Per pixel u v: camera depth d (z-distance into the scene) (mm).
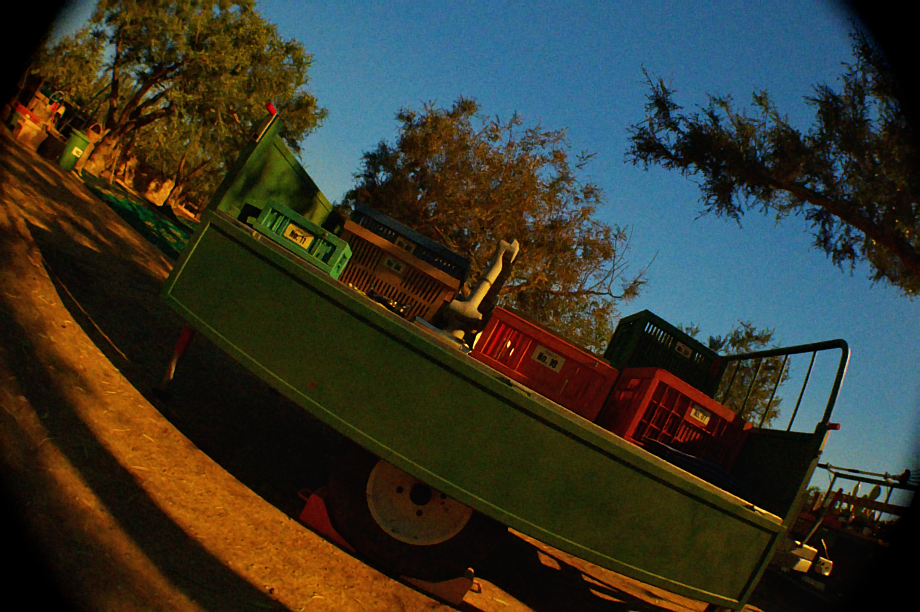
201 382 1629
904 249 2216
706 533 976
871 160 2106
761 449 1368
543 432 1041
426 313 1954
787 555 1339
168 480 842
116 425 870
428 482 1010
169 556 599
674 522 987
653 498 1003
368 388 1060
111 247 2635
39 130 3504
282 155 1406
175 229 8059
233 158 11644
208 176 18037
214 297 1102
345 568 974
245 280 1113
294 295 1105
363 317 1093
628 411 1586
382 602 897
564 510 1000
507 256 1719
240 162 1217
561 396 1258
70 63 13431
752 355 1772
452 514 1122
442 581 1065
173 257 4414
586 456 1028
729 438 1484
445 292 1955
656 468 1016
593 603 1469
